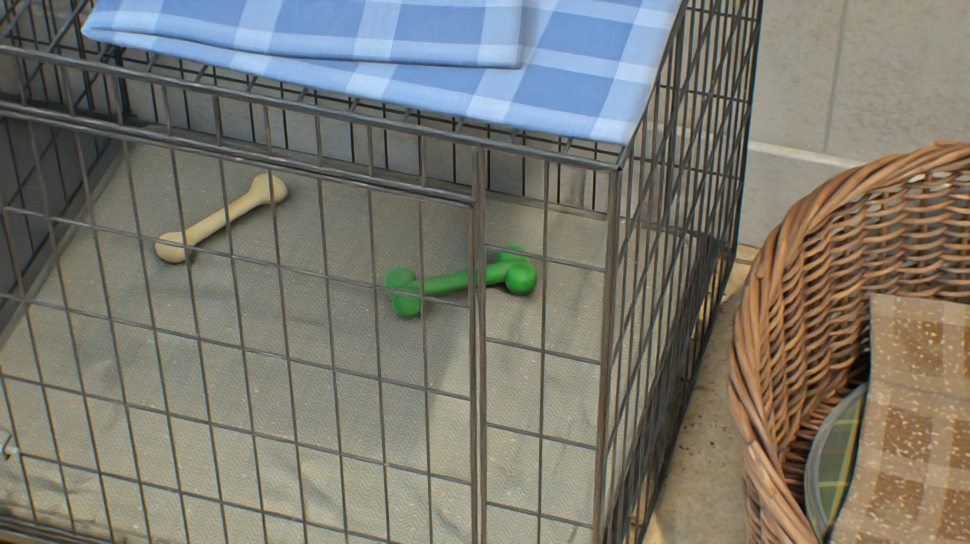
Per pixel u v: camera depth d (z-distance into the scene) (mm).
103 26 1576
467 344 2143
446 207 2293
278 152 2367
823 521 1975
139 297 2192
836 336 2151
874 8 2083
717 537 2048
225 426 1808
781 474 1826
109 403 2094
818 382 2154
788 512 1812
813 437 2121
